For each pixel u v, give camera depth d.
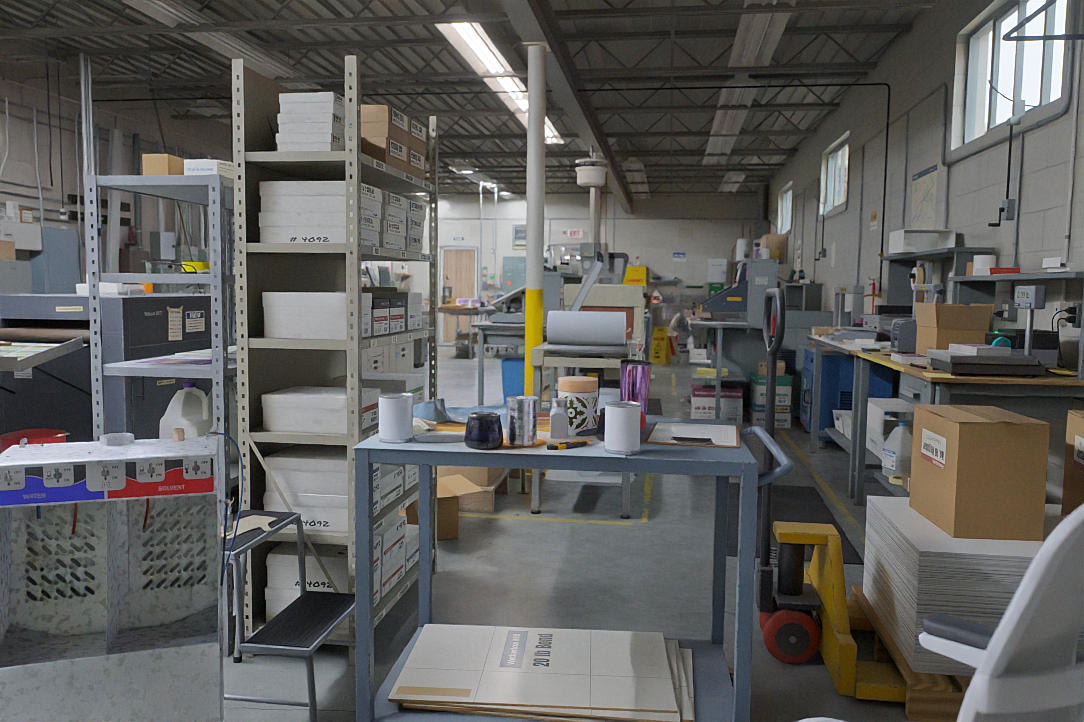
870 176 7.913
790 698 2.536
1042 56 4.458
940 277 5.709
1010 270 4.186
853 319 6.423
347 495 2.733
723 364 8.058
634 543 4.055
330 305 2.678
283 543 2.896
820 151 10.637
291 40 7.314
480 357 7.139
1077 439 2.717
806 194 11.661
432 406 2.252
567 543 4.042
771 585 2.795
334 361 3.463
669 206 17.184
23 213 7.285
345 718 2.386
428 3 6.430
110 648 1.859
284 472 2.756
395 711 2.062
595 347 4.407
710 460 1.865
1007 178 4.561
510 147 13.039
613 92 9.208
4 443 4.349
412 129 3.251
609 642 2.403
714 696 2.159
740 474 1.859
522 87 7.775
